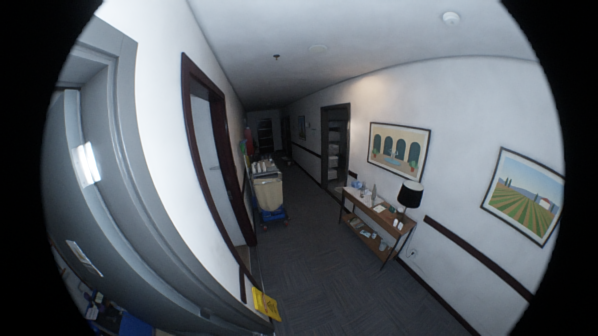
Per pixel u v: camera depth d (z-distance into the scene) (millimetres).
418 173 1200
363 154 2053
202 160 1414
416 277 1153
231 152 1484
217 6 300
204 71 637
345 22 554
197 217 476
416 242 1246
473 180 626
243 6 360
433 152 1000
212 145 1405
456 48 368
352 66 1366
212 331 427
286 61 1251
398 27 468
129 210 158
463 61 418
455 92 620
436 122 898
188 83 428
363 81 1652
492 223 416
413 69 921
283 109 6499
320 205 3087
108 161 110
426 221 1120
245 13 421
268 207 2239
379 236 1846
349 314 994
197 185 542
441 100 779
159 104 265
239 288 649
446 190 901
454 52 424
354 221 2229
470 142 616
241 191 1864
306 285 1413
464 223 696
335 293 1274
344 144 6651
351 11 435
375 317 887
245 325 551
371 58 1061
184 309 271
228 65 1095
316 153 3732
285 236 2258
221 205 1690
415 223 1233
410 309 824
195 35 388
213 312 404
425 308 747
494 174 421
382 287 1220
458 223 759
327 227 2419
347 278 1450
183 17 221
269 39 766
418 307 802
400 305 922
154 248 207
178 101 385
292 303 1185
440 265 875
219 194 1632
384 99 1428
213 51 742
